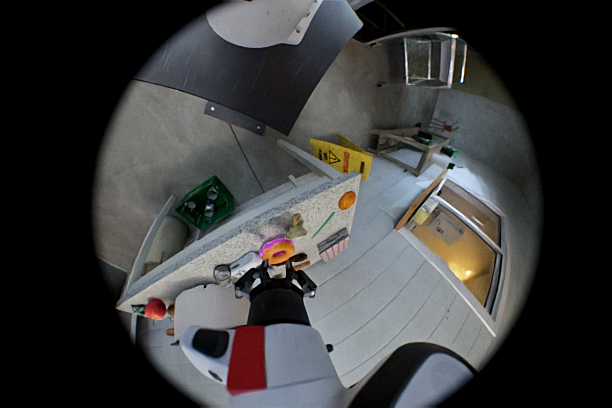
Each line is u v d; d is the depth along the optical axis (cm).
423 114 155.5
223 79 9.2
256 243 26.6
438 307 33.3
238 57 8.0
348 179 30.0
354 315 41.5
